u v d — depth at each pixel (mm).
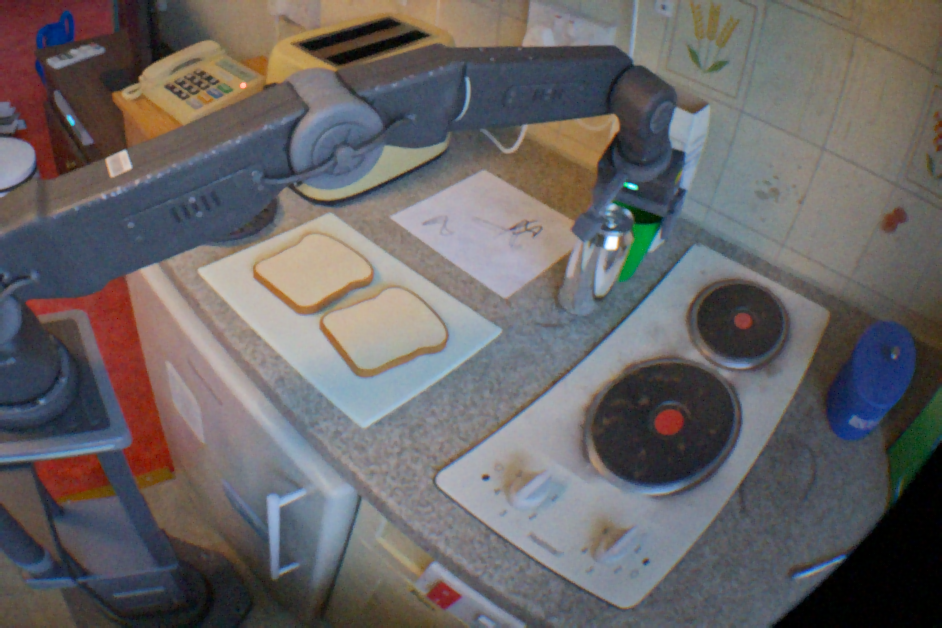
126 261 474
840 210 505
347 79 508
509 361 573
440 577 371
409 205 863
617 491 363
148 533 564
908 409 178
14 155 1778
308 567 592
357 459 474
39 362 478
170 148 481
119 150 1619
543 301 654
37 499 398
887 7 442
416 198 878
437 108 513
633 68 570
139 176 460
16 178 1692
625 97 558
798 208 573
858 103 489
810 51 560
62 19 3030
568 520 349
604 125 845
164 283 796
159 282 798
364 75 510
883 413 202
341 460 477
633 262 639
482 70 521
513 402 517
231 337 641
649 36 790
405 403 538
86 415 488
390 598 495
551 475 409
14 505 384
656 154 564
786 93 597
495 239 775
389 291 675
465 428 495
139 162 476
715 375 455
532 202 842
